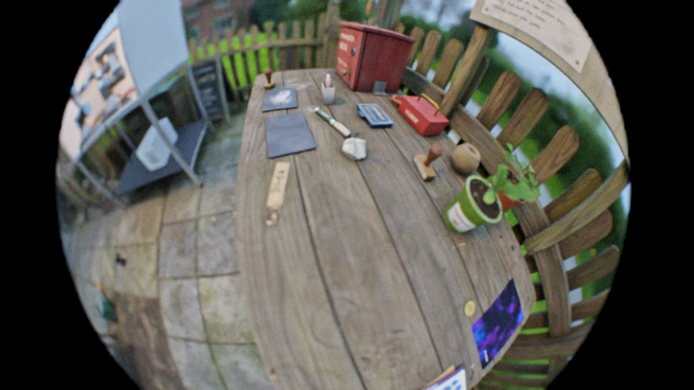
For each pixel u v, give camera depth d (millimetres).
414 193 302
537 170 242
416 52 553
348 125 397
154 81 415
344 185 292
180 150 979
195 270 724
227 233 920
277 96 442
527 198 141
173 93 954
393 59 446
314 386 106
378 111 433
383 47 402
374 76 490
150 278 547
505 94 281
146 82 349
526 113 238
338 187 288
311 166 308
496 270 218
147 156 715
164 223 823
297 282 193
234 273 791
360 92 525
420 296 195
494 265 225
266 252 209
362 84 507
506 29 142
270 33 1244
